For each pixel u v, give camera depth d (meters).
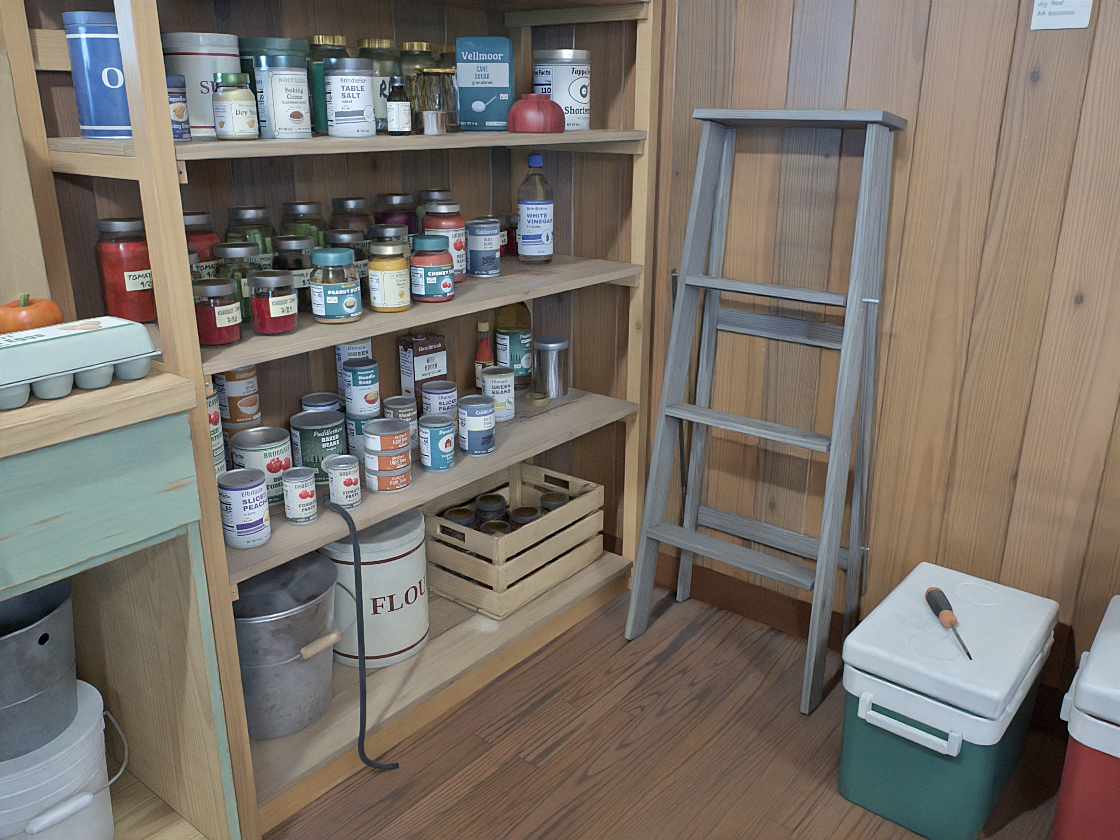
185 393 1.164
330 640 1.672
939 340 1.841
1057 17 1.579
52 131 1.488
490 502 2.305
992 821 1.657
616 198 2.238
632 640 2.210
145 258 1.520
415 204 2.119
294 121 1.477
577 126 2.028
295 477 1.585
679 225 2.147
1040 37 1.605
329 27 1.847
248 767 1.536
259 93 1.468
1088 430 1.712
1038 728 1.905
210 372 1.335
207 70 1.512
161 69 1.189
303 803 1.677
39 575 1.089
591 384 2.433
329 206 1.935
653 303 2.247
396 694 1.854
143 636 1.432
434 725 1.904
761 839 1.613
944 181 1.761
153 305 1.547
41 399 1.094
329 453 1.762
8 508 1.046
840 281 1.939
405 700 1.836
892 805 1.641
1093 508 1.741
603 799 1.704
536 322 2.499
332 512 1.654
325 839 1.608
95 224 1.570
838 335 1.958
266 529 1.535
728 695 2.008
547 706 1.966
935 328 1.840
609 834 1.622
